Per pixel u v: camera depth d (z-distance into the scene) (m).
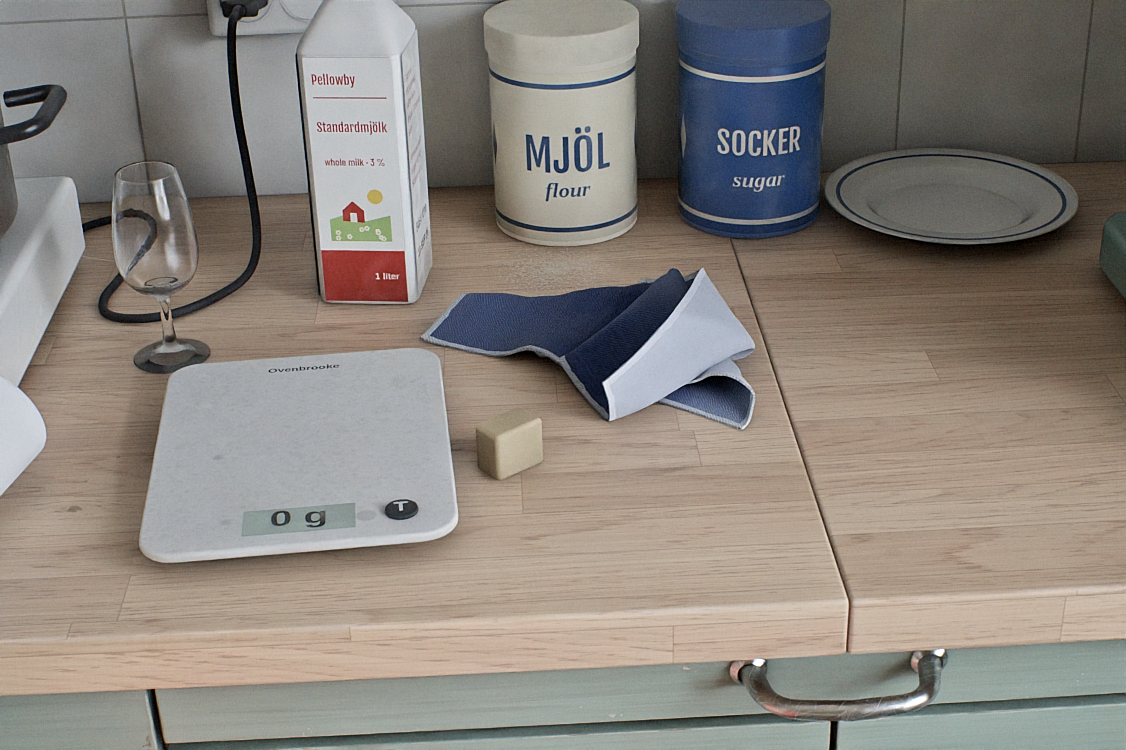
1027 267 1.236
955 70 1.371
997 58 1.368
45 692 0.883
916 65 1.368
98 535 0.952
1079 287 1.204
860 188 1.333
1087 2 1.350
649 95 1.368
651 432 1.039
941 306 1.182
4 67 1.329
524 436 0.991
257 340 1.160
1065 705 0.976
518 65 1.228
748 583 0.898
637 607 0.882
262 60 1.338
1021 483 0.978
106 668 0.878
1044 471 0.989
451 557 0.926
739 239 1.291
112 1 1.310
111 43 1.325
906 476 0.988
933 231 1.283
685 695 0.955
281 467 0.978
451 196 1.379
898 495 0.970
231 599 0.896
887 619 0.889
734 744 0.973
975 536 0.932
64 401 1.091
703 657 0.894
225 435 1.011
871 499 0.967
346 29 1.118
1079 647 0.954
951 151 1.391
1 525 0.963
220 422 1.025
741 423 1.042
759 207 1.277
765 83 1.232
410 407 1.036
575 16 1.249
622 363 1.092
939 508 0.957
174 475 0.972
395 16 1.140
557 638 0.883
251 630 0.873
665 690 0.953
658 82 1.363
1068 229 1.294
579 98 1.231
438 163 1.385
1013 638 0.899
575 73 1.222
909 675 0.957
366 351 1.103
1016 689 0.966
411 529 0.918
